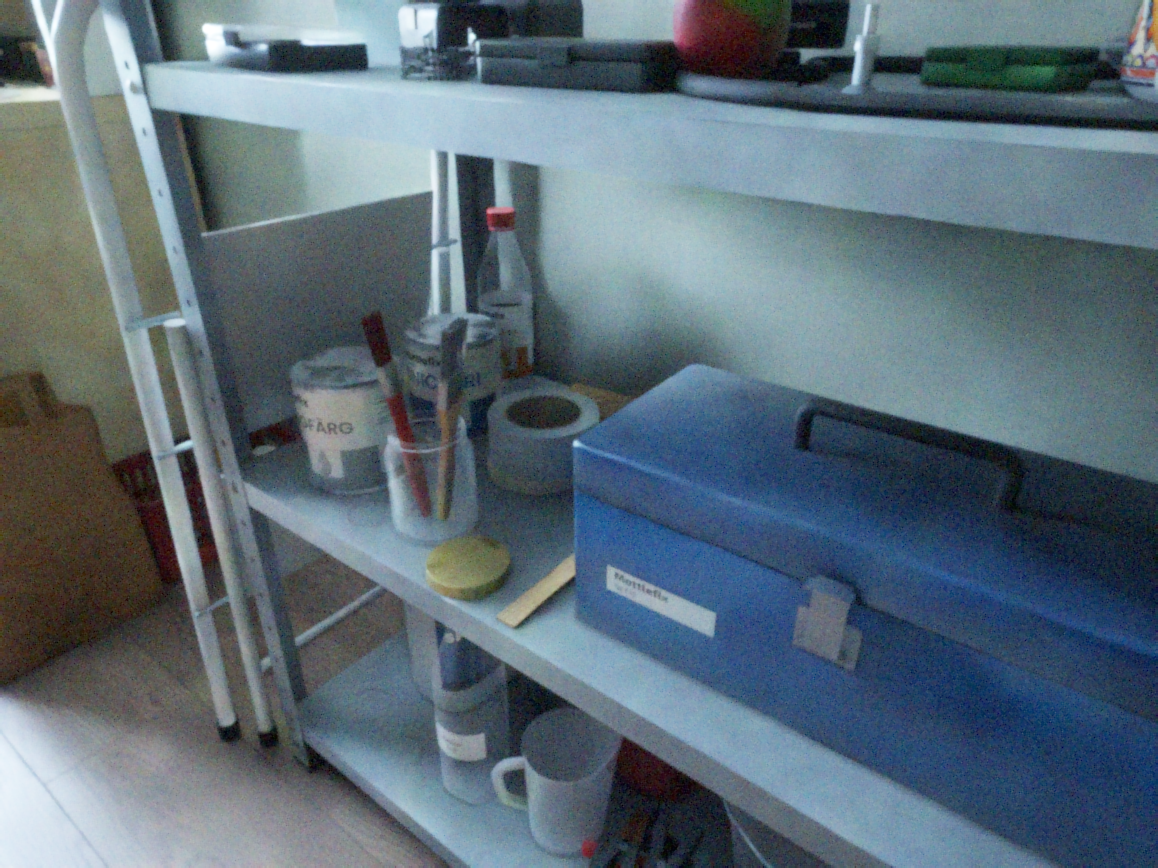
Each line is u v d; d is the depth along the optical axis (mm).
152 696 1149
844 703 499
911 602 441
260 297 826
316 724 990
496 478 809
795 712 527
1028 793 446
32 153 1203
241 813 983
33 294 1258
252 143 1300
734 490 496
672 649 575
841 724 507
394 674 1064
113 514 1209
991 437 734
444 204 1003
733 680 550
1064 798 434
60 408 1187
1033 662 412
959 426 749
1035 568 428
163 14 1317
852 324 776
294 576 1391
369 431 770
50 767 1045
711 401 611
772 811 499
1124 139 288
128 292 737
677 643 569
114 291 733
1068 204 280
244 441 845
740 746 524
